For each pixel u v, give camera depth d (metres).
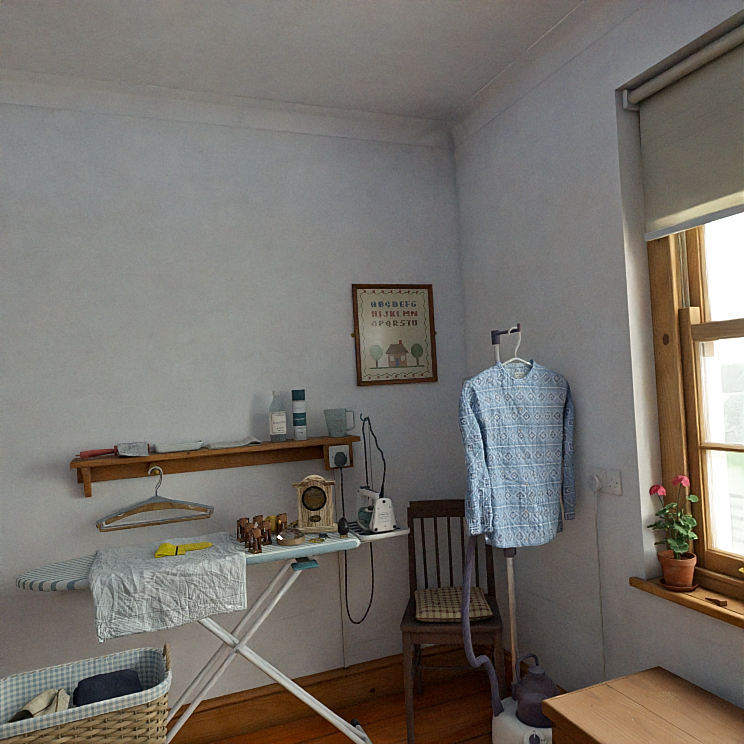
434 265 2.927
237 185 2.594
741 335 1.758
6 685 1.692
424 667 2.554
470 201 2.872
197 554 2.055
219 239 2.558
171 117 2.501
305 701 2.205
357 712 2.617
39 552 2.272
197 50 2.165
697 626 1.806
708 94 1.771
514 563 2.670
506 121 2.578
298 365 2.663
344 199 2.770
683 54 1.807
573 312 2.245
